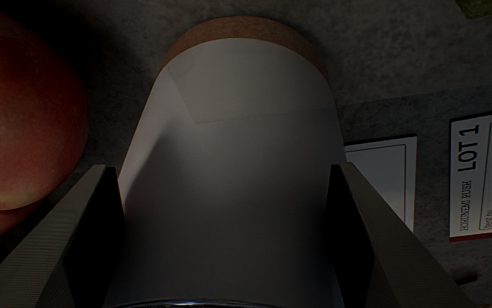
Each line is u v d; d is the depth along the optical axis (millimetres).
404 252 79
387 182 249
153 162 121
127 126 225
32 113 142
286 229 104
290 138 125
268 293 92
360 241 83
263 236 101
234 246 98
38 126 144
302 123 132
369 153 231
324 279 101
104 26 180
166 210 106
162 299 91
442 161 236
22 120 139
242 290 91
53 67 154
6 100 135
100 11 175
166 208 107
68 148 157
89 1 172
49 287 73
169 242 100
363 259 81
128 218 112
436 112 209
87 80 203
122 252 105
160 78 160
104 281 96
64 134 154
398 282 72
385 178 247
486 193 254
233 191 107
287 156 119
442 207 269
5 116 135
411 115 211
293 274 97
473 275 335
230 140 119
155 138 129
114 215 104
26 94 140
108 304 97
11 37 146
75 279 80
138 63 194
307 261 101
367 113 212
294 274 97
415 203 267
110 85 205
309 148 126
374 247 80
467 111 208
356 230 86
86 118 172
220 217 102
